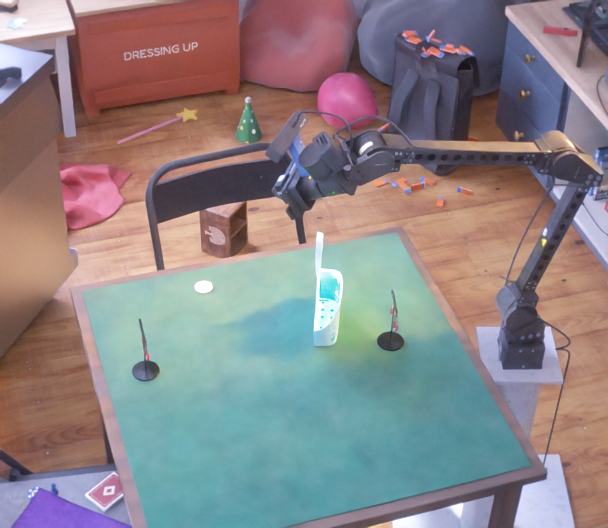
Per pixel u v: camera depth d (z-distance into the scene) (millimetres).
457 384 2537
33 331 3703
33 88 3239
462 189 4259
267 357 2587
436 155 2313
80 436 3388
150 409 2467
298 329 2653
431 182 4301
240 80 4799
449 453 2394
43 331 3704
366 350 2608
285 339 2629
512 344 2689
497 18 4503
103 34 4377
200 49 4543
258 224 4116
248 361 2577
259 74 4711
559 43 3970
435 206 4211
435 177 4338
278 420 2452
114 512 2621
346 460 2376
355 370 2563
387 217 4159
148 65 4517
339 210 4183
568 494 3262
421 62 4174
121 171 4317
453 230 4114
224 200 3167
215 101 4682
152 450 2385
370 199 4233
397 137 2292
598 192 4072
